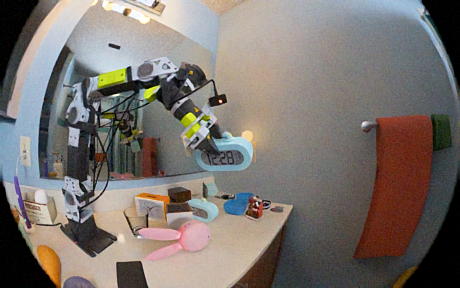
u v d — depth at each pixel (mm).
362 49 403
